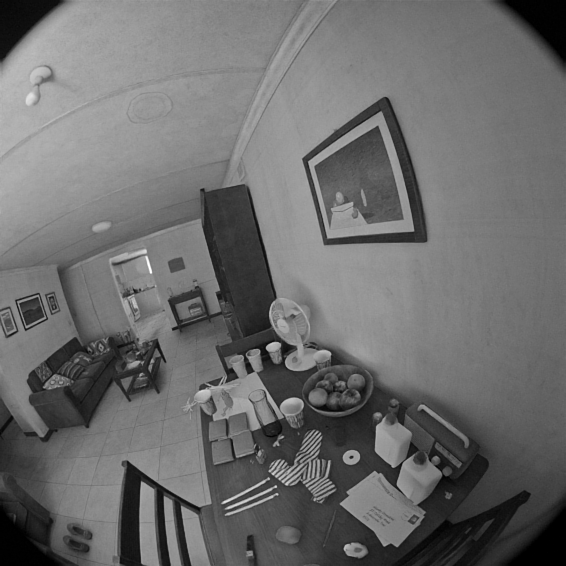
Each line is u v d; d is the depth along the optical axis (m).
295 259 1.294
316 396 0.724
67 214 1.284
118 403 2.062
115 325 4.098
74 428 1.465
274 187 1.236
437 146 0.333
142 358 2.372
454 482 0.291
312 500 0.409
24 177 0.500
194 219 4.357
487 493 0.254
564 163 0.090
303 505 0.398
